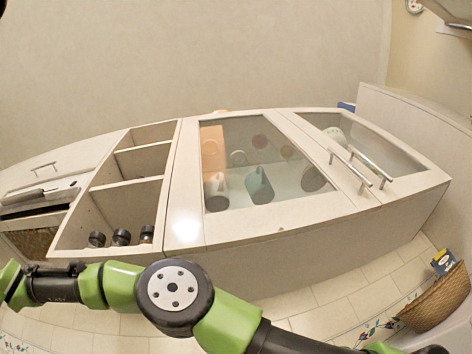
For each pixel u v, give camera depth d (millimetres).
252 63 1250
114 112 1242
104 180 543
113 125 1300
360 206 343
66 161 592
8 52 549
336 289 507
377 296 458
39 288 103
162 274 139
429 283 431
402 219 426
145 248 288
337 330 403
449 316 169
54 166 520
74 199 401
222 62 1210
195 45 1096
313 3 978
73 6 626
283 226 319
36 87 875
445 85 783
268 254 347
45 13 543
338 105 1203
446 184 407
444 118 441
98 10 732
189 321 113
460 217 418
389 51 1197
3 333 213
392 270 518
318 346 112
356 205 347
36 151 1180
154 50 1051
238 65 1243
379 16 1022
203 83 1280
